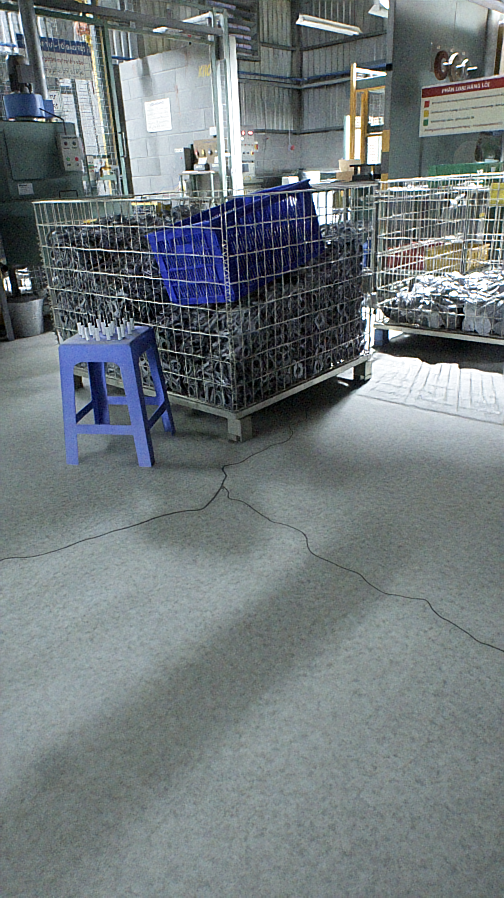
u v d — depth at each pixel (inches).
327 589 58.57
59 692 48.28
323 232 109.60
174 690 47.89
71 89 185.35
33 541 69.15
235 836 37.03
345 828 37.15
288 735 43.52
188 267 94.56
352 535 67.06
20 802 39.77
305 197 99.41
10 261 173.63
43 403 113.36
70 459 87.57
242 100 396.61
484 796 38.60
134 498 77.41
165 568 63.06
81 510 75.22
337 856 35.65
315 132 436.95
